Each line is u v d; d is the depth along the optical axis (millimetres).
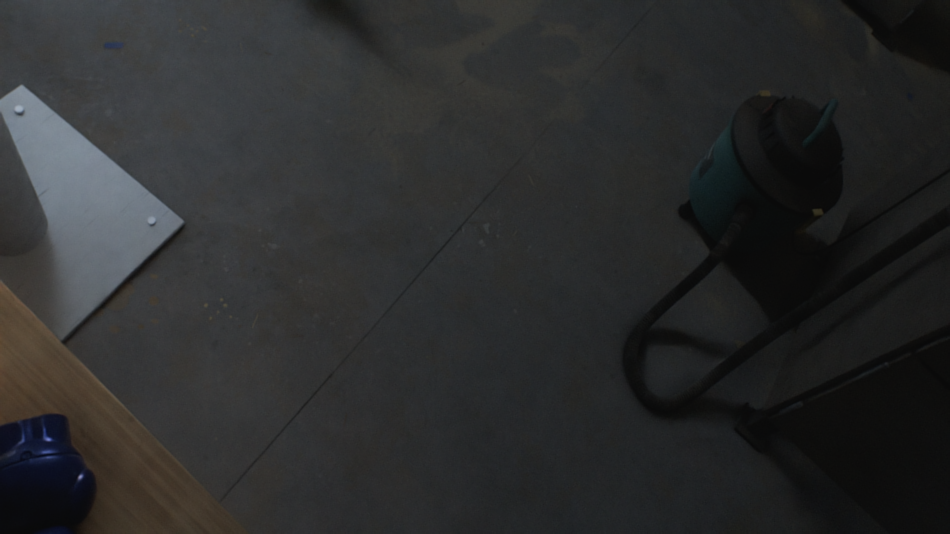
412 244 1803
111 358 1470
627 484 1720
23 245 1464
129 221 1585
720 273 2091
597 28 2361
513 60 2181
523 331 1802
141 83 1748
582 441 1729
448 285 1788
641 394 1808
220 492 1432
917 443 1480
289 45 1936
